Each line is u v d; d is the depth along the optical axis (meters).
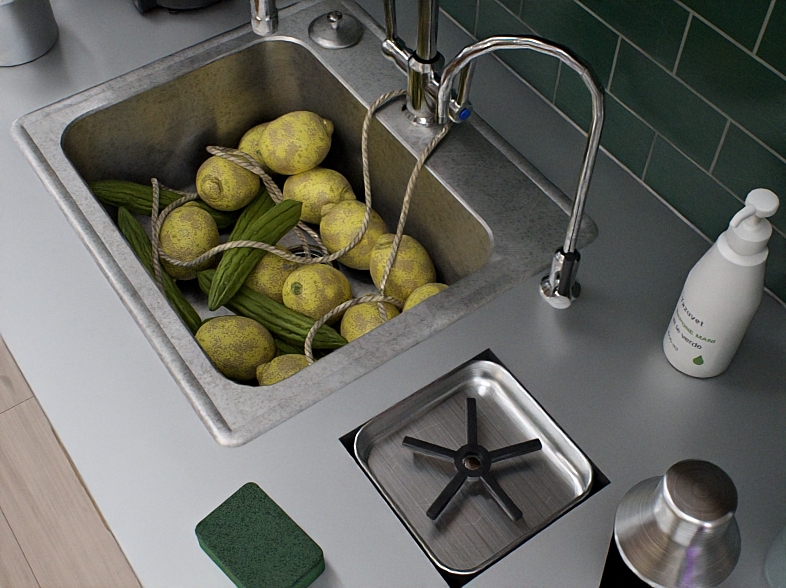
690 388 0.937
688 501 0.642
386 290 1.161
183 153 1.280
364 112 1.178
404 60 1.123
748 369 0.950
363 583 0.823
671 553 0.665
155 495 0.870
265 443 0.901
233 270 1.101
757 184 0.950
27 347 0.963
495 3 1.172
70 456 0.893
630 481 0.879
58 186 1.085
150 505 0.864
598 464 0.889
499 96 1.180
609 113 1.089
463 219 1.089
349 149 1.254
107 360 0.954
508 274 1.014
